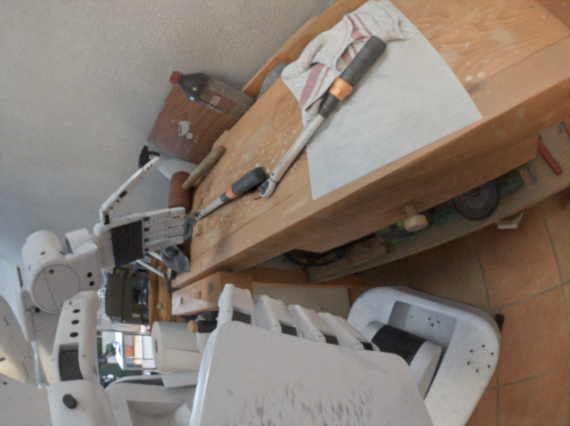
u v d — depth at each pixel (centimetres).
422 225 33.1
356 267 78.4
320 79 34.9
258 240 41.1
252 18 46.0
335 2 37.1
